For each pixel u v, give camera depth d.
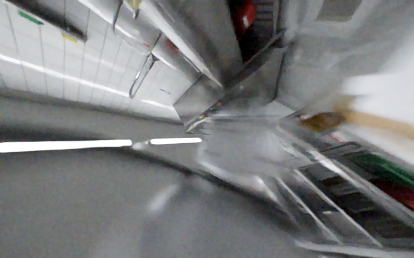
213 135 0.107
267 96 1.772
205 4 0.530
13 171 0.696
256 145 0.087
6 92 0.927
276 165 0.073
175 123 2.730
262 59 0.992
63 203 0.727
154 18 0.788
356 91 0.185
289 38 0.903
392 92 0.148
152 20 0.794
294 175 1.389
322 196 1.201
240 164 0.081
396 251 0.866
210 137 0.107
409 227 0.859
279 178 0.068
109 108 1.507
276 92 1.999
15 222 0.582
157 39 0.943
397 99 0.149
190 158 2.027
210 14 0.574
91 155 1.039
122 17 0.783
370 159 1.117
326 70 0.905
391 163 0.938
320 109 0.307
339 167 0.289
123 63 1.066
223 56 0.849
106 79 1.141
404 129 0.177
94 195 0.850
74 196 0.781
